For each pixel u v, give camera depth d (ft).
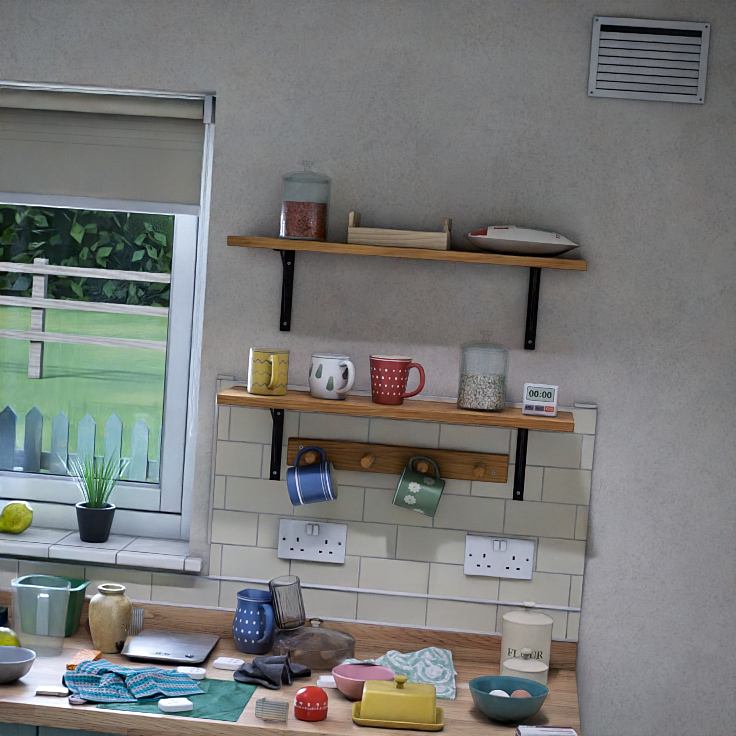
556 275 11.480
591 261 11.449
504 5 11.371
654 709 11.649
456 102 11.455
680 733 11.644
